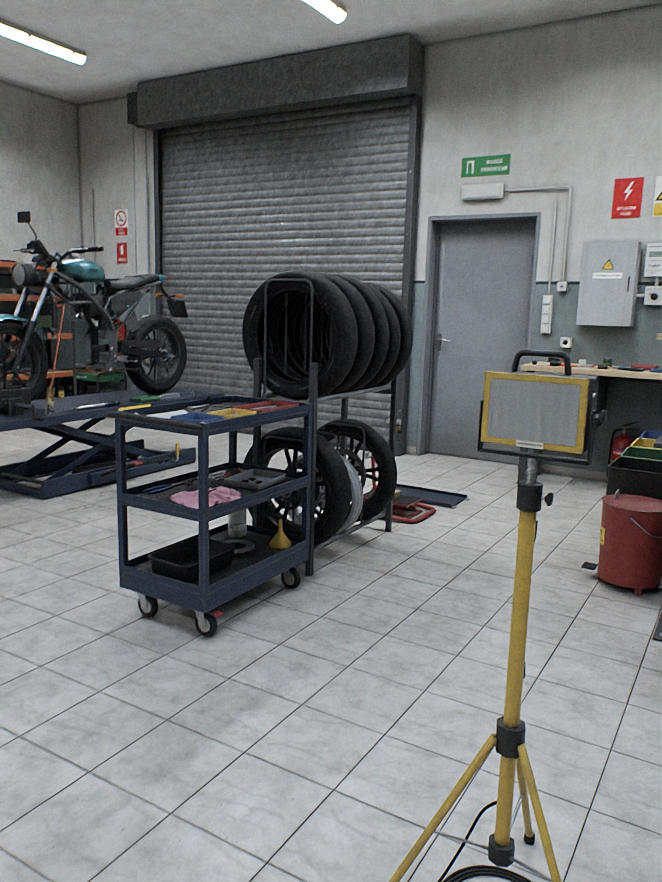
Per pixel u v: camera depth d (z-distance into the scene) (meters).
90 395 5.493
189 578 2.752
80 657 2.566
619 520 3.266
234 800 1.847
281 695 2.354
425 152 5.906
